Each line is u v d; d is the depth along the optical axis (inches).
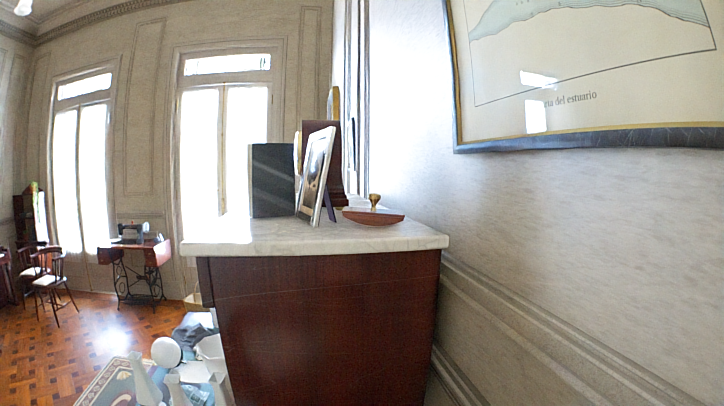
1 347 45.06
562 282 12.19
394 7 35.22
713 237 4.53
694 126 4.79
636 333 7.50
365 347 21.29
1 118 71.32
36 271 82.02
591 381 9.02
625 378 7.22
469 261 21.31
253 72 119.42
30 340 58.76
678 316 5.66
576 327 10.90
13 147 85.56
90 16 91.38
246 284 19.06
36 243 89.77
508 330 15.38
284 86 119.90
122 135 108.40
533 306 13.91
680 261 5.93
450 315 24.01
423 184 29.83
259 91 120.50
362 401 22.03
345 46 78.02
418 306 21.59
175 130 116.07
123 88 105.57
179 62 111.57
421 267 21.18
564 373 10.54
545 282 13.41
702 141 4.49
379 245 19.53
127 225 105.08
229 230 21.39
